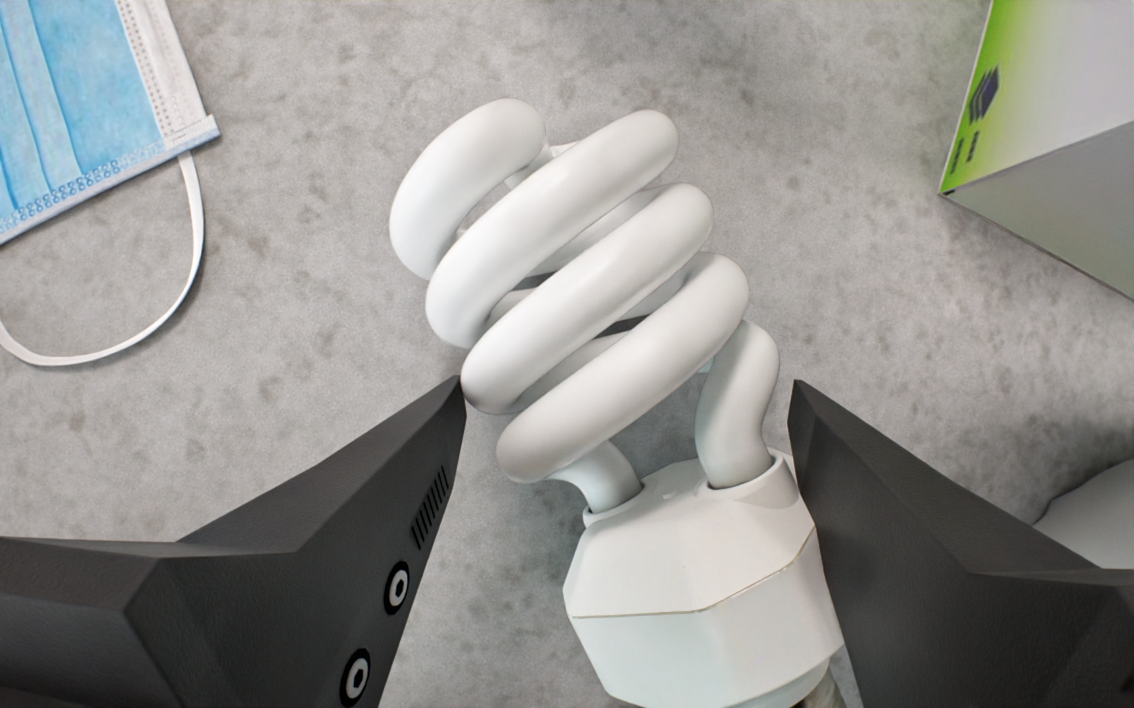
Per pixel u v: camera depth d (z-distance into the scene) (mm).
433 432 110
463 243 103
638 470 158
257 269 150
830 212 164
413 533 105
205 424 148
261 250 150
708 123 161
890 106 167
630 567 113
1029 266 170
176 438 147
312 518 81
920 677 77
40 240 144
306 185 151
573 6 158
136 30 147
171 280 148
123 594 51
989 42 164
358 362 152
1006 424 169
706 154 161
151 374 147
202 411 148
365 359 152
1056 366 171
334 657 84
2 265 143
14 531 142
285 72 151
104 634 51
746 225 162
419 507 107
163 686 55
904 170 167
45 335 144
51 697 60
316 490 88
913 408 166
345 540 85
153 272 147
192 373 148
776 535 105
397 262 153
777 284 162
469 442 154
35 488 143
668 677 108
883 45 167
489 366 106
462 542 153
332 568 83
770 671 100
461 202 104
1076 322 172
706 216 110
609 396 99
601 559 118
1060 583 53
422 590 152
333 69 152
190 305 148
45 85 144
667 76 160
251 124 150
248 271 150
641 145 103
